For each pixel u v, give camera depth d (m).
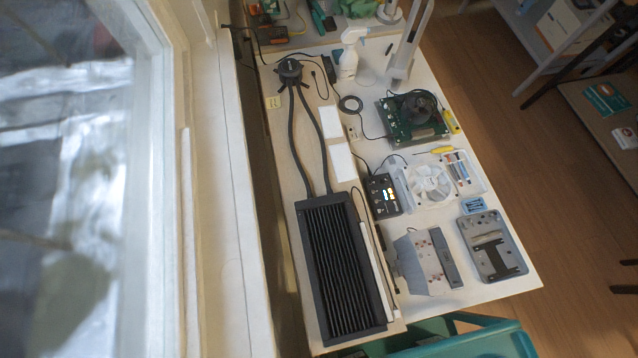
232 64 0.610
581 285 1.349
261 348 0.391
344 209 0.535
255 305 0.413
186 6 0.558
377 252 0.518
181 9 0.561
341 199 0.535
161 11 0.516
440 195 0.715
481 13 2.163
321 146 0.604
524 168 1.608
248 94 1.135
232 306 0.412
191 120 0.531
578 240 1.440
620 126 1.449
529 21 1.775
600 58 1.670
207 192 0.485
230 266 0.435
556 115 1.769
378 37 0.951
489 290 0.623
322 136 0.613
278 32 0.916
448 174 0.680
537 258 1.398
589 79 1.580
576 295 1.330
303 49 0.922
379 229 0.665
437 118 0.770
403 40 0.689
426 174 0.696
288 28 0.962
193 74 0.596
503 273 0.633
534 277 0.636
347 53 0.771
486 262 0.646
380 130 0.795
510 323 0.523
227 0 1.079
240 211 0.472
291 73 0.640
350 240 0.507
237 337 0.396
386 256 0.650
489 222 0.675
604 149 1.403
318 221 0.533
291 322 0.969
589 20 1.305
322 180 0.580
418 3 0.597
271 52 0.934
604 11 1.249
